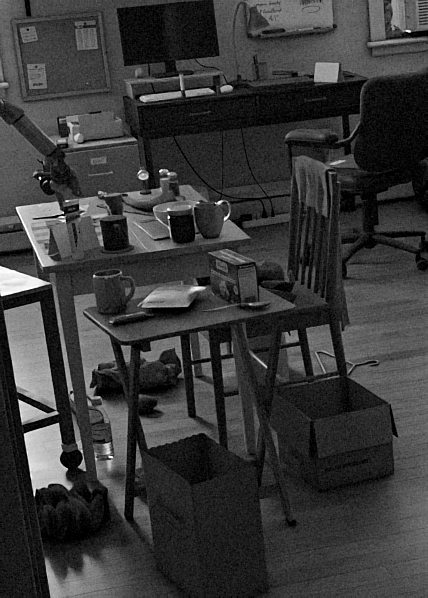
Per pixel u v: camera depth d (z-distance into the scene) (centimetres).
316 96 703.4
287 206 765.6
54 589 367.3
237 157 756.6
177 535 355.3
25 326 605.7
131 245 419.3
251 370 396.3
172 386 514.5
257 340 490.7
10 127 720.7
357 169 629.5
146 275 418.3
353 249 641.3
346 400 443.5
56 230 413.1
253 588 355.1
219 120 694.4
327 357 532.0
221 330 435.9
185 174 752.1
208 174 755.3
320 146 620.8
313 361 528.8
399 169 634.4
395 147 617.2
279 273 454.0
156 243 421.6
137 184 688.2
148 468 362.5
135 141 683.0
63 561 382.7
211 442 367.0
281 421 426.4
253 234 736.5
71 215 405.9
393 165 621.3
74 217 406.6
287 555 375.2
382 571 362.0
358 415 410.4
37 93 717.8
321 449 408.0
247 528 349.7
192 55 712.0
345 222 745.8
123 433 472.4
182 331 359.8
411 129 619.6
